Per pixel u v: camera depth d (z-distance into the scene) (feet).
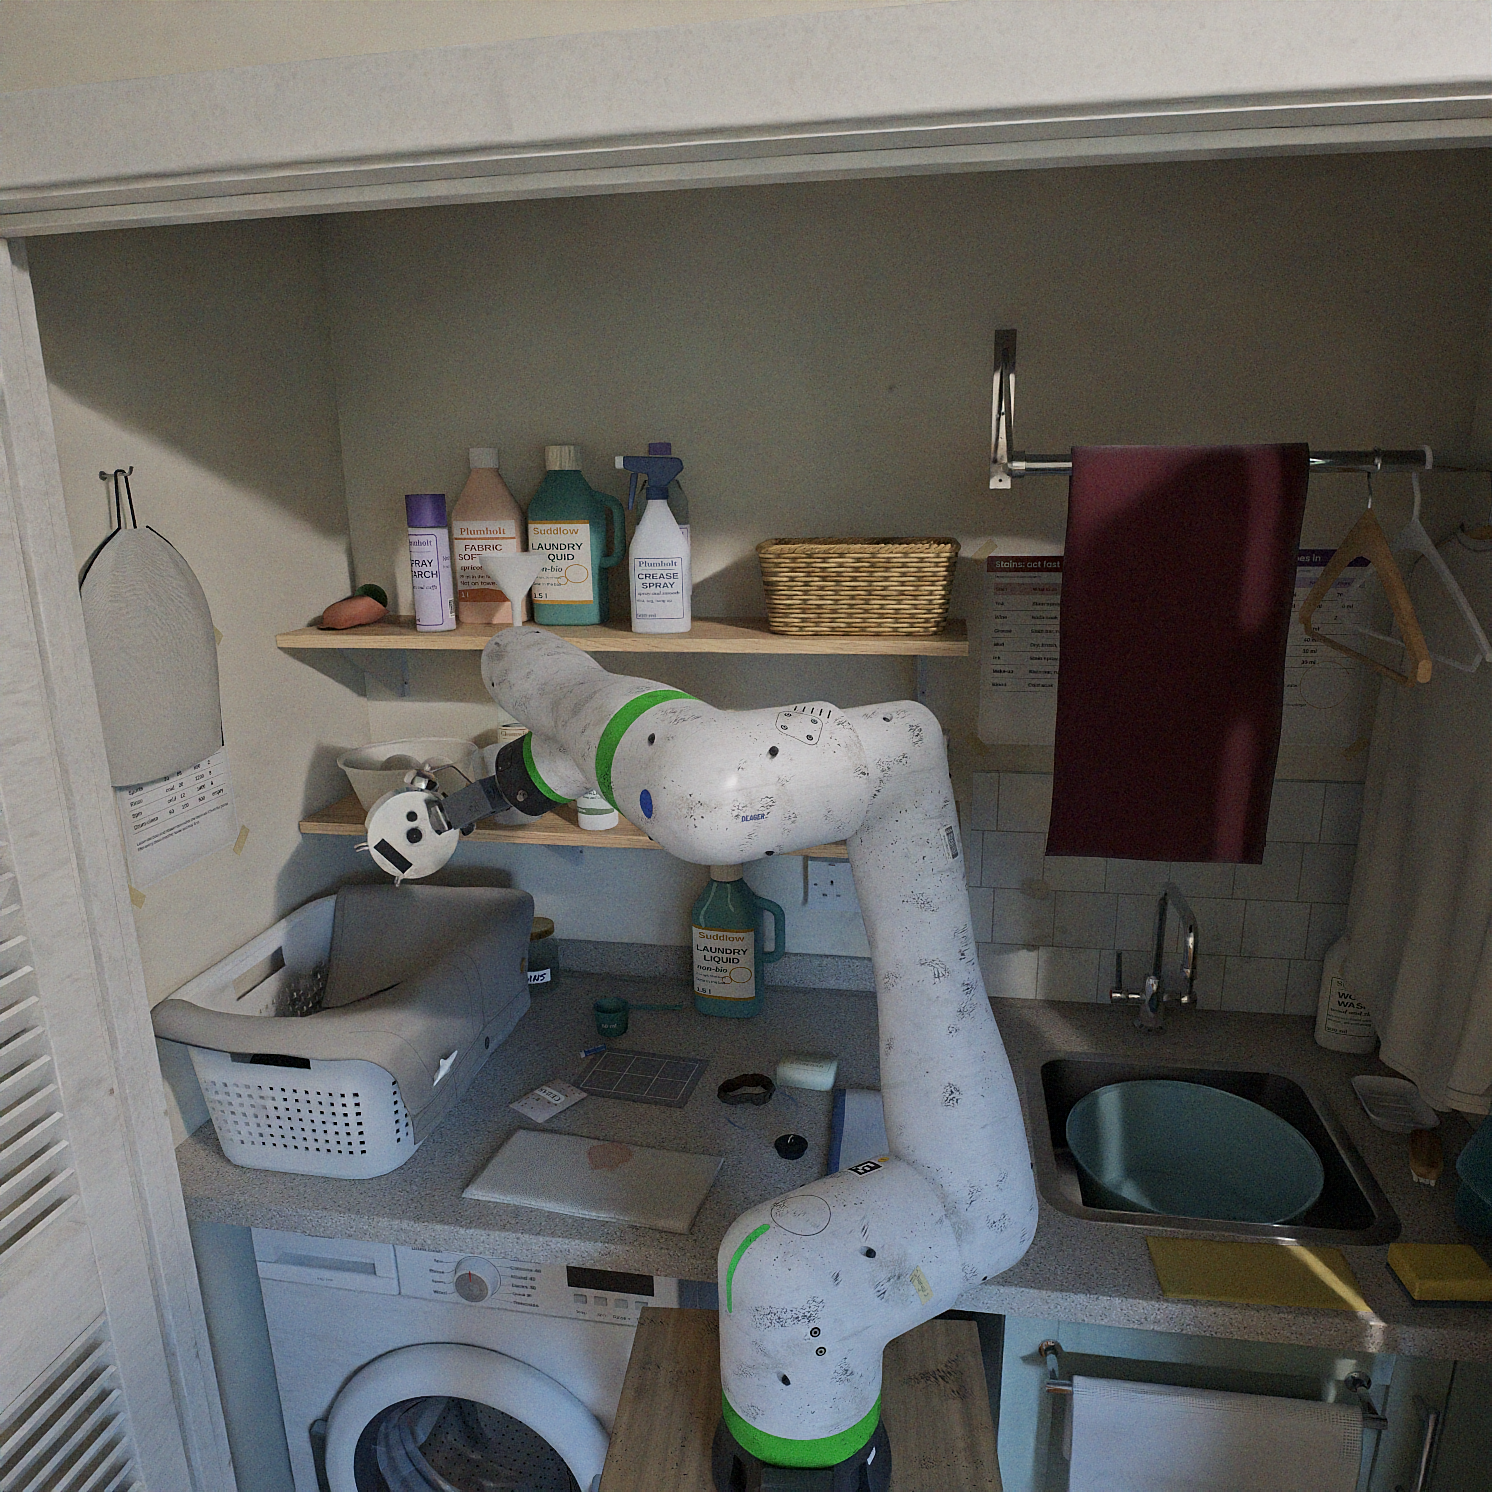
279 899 5.440
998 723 5.635
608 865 6.227
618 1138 4.752
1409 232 4.777
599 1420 4.598
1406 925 4.276
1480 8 2.115
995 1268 2.982
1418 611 4.385
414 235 5.532
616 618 5.741
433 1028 4.402
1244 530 3.897
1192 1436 3.673
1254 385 5.040
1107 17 2.231
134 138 2.643
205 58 2.614
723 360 5.425
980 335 5.192
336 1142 4.403
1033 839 5.738
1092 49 2.251
